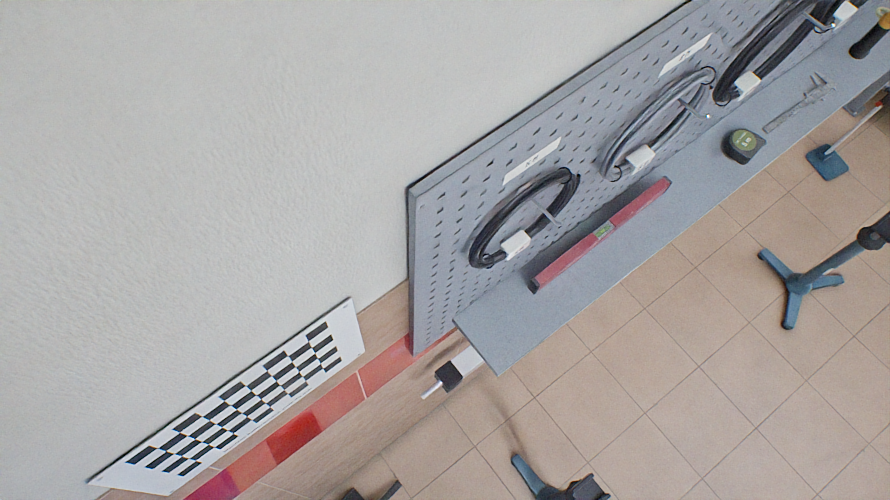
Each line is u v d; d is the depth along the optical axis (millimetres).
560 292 1404
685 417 2591
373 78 543
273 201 592
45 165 392
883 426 2592
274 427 1203
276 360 916
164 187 479
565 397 2612
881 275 2840
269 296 748
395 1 484
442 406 2589
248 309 739
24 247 434
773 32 1097
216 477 1213
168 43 381
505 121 794
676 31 873
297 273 748
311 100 511
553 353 2680
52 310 507
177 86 411
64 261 471
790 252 2875
